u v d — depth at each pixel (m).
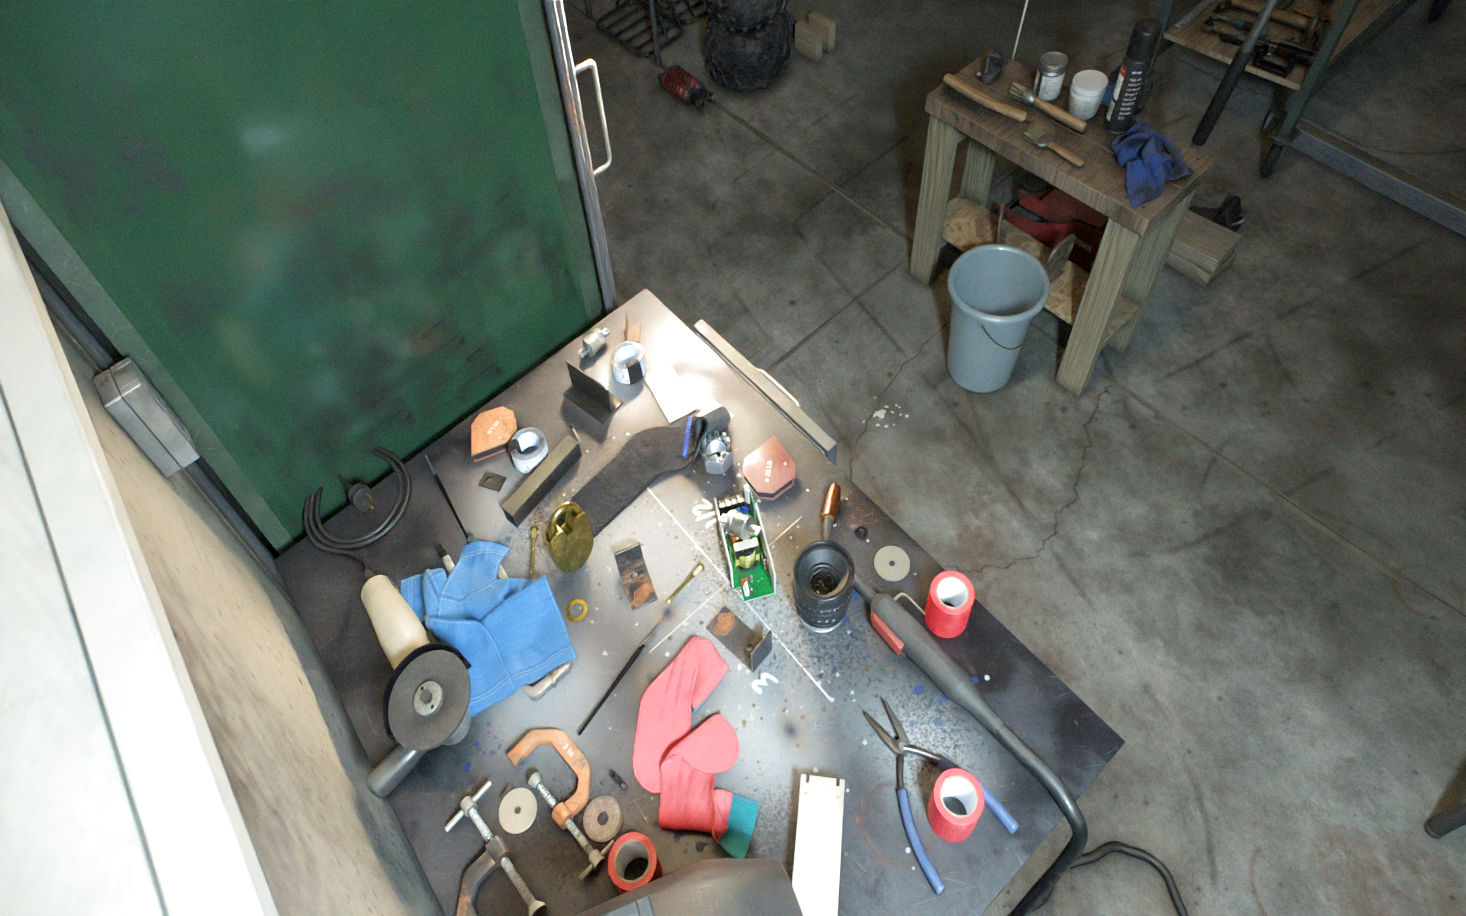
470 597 1.079
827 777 0.928
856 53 3.276
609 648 1.042
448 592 1.073
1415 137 2.634
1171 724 1.801
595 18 3.661
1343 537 1.977
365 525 1.189
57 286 1.018
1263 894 1.614
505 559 1.130
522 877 0.911
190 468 1.067
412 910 0.906
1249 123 2.775
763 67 3.135
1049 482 2.153
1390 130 2.666
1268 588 1.934
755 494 1.134
